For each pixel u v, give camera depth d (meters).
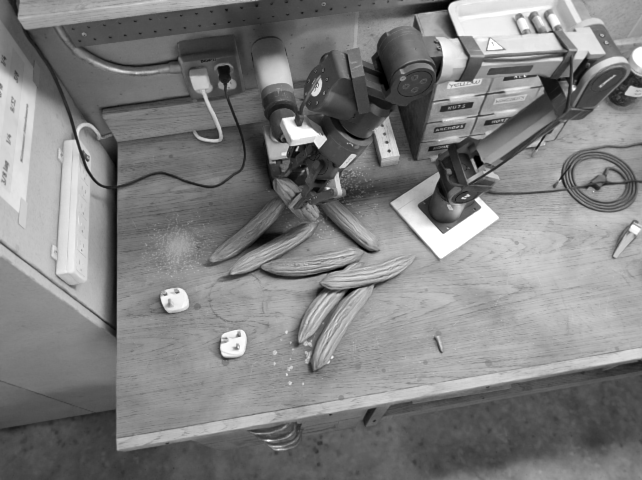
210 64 0.938
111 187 1.024
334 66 0.617
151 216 1.047
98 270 1.016
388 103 0.690
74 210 0.876
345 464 1.668
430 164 1.093
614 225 1.025
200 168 1.095
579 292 0.965
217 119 1.060
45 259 0.804
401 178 1.078
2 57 0.766
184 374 0.908
